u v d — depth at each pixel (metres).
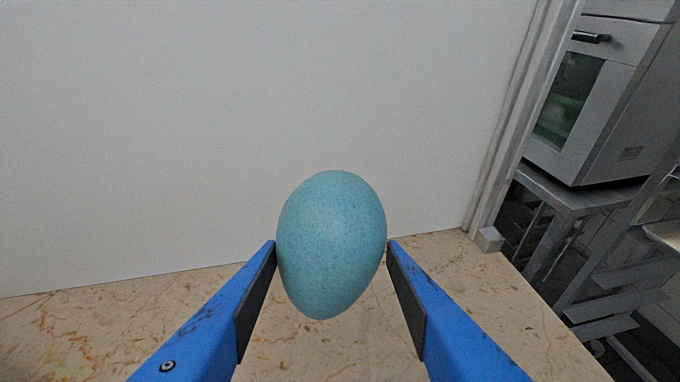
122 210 0.318
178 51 0.246
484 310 0.350
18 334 0.313
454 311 0.094
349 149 0.340
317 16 0.255
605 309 0.891
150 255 0.361
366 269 0.137
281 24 0.253
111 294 0.357
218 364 0.079
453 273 0.395
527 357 0.306
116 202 0.311
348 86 0.297
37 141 0.260
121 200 0.311
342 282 0.132
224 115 0.285
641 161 0.860
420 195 0.408
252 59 0.263
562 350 0.312
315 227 0.131
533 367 0.298
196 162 0.306
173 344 0.077
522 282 0.384
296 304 0.141
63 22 0.218
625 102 0.702
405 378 0.288
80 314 0.334
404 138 0.348
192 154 0.300
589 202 0.830
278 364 0.296
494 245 0.415
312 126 0.313
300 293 0.135
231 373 0.090
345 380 0.285
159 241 0.352
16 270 0.330
